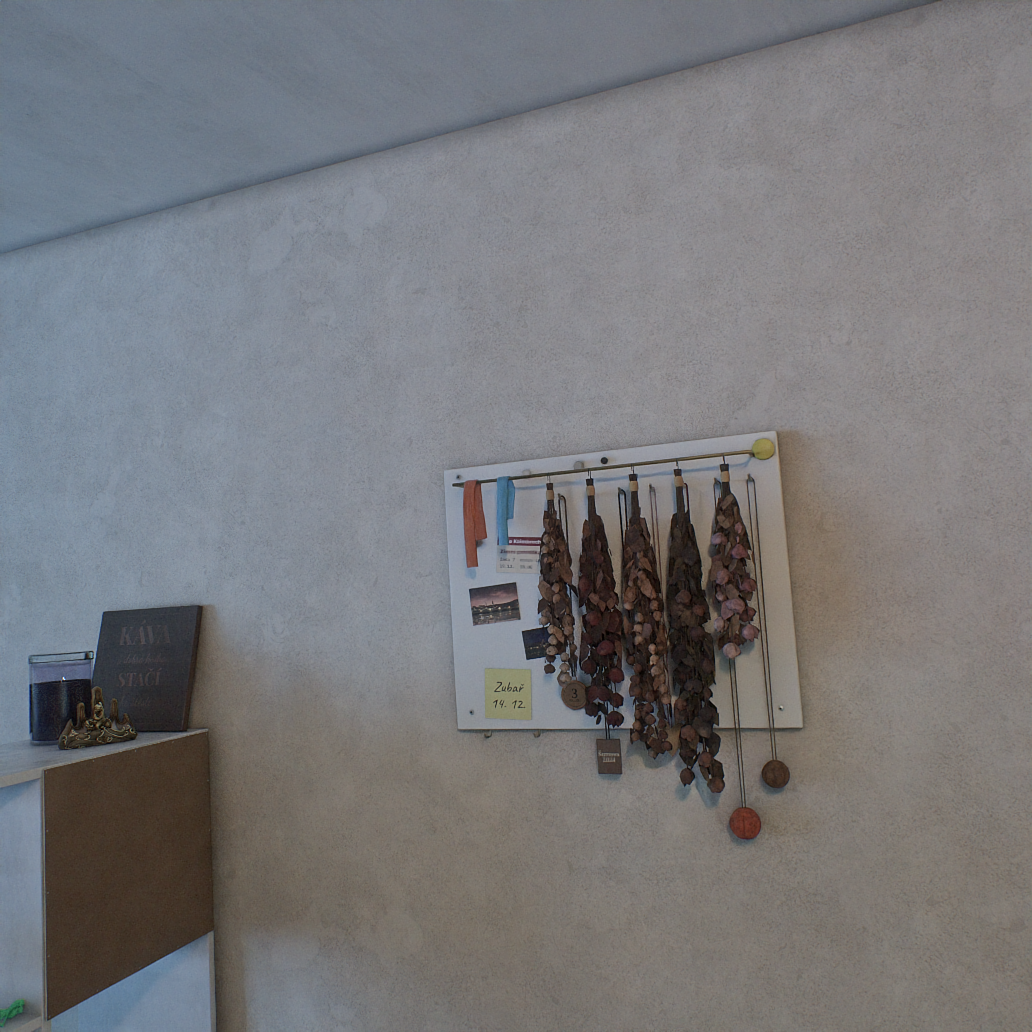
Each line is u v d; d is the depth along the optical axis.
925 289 1.344
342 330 1.715
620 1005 1.440
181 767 1.663
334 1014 1.626
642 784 1.450
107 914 1.476
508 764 1.536
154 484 1.859
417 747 1.600
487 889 1.535
